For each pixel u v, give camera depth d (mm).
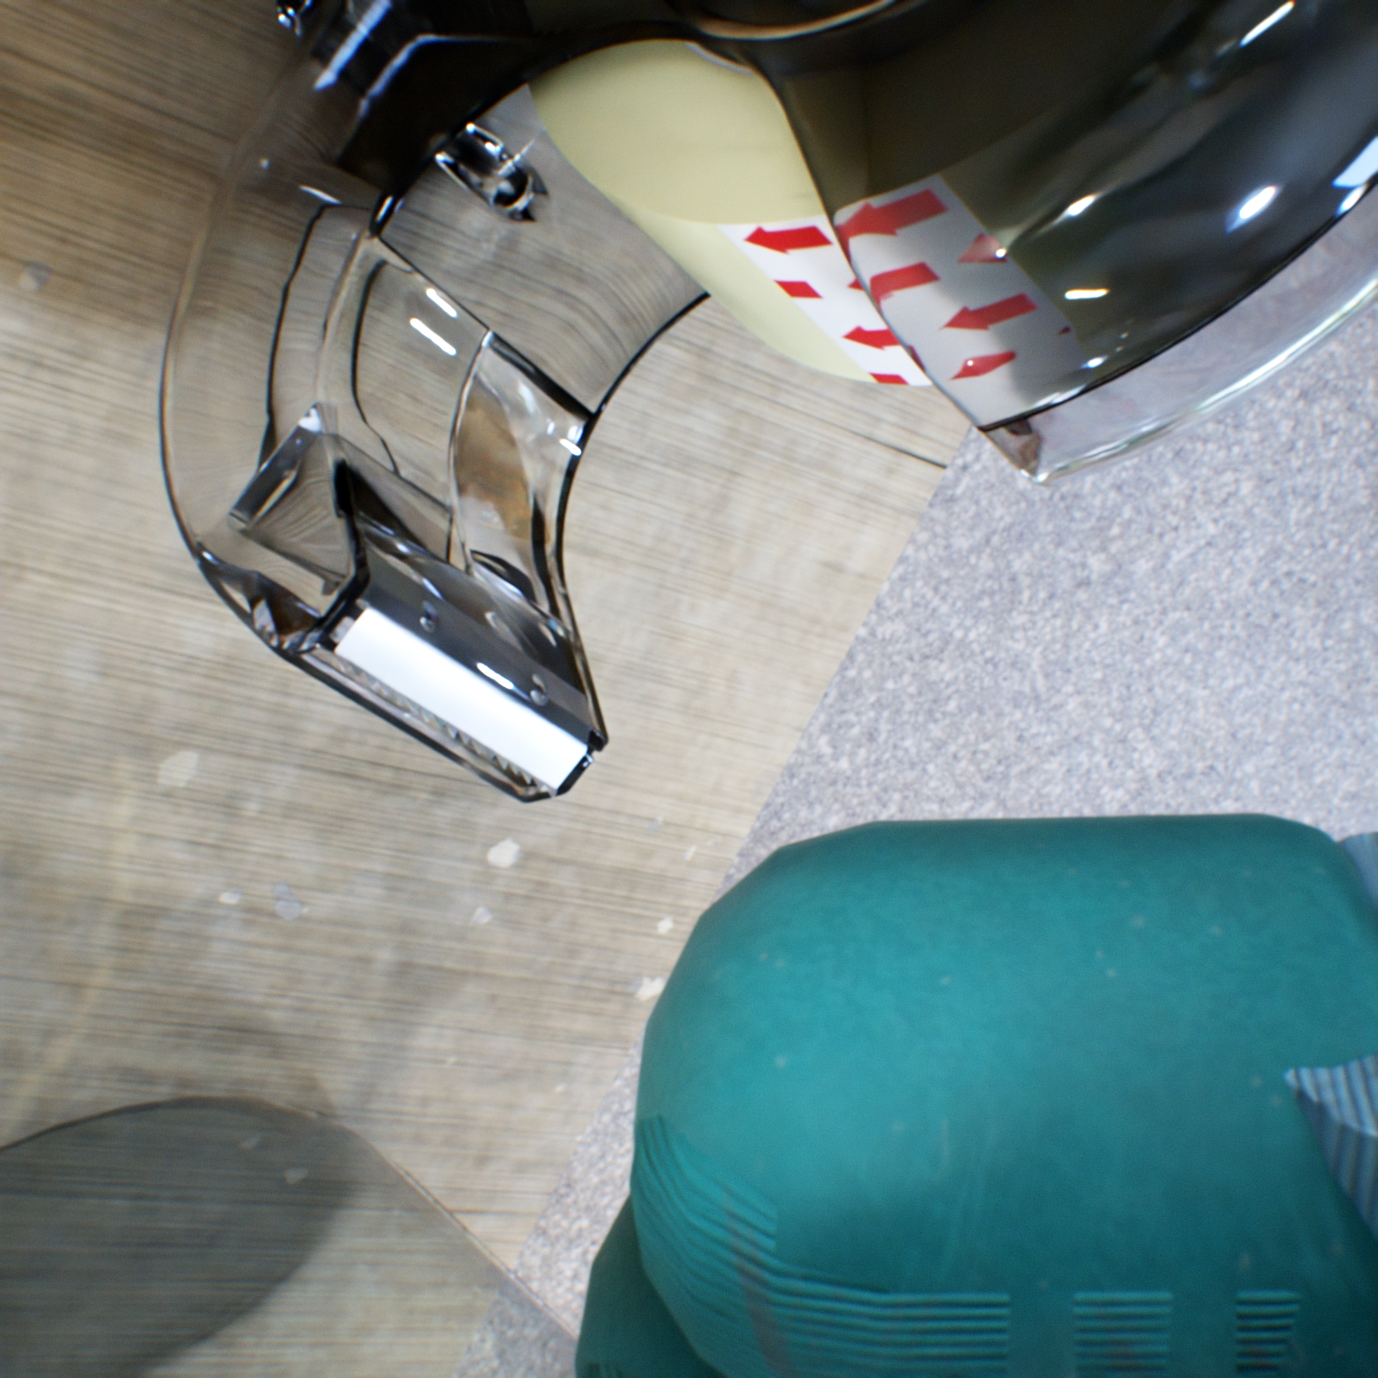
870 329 151
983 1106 65
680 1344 79
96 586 190
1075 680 1790
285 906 217
